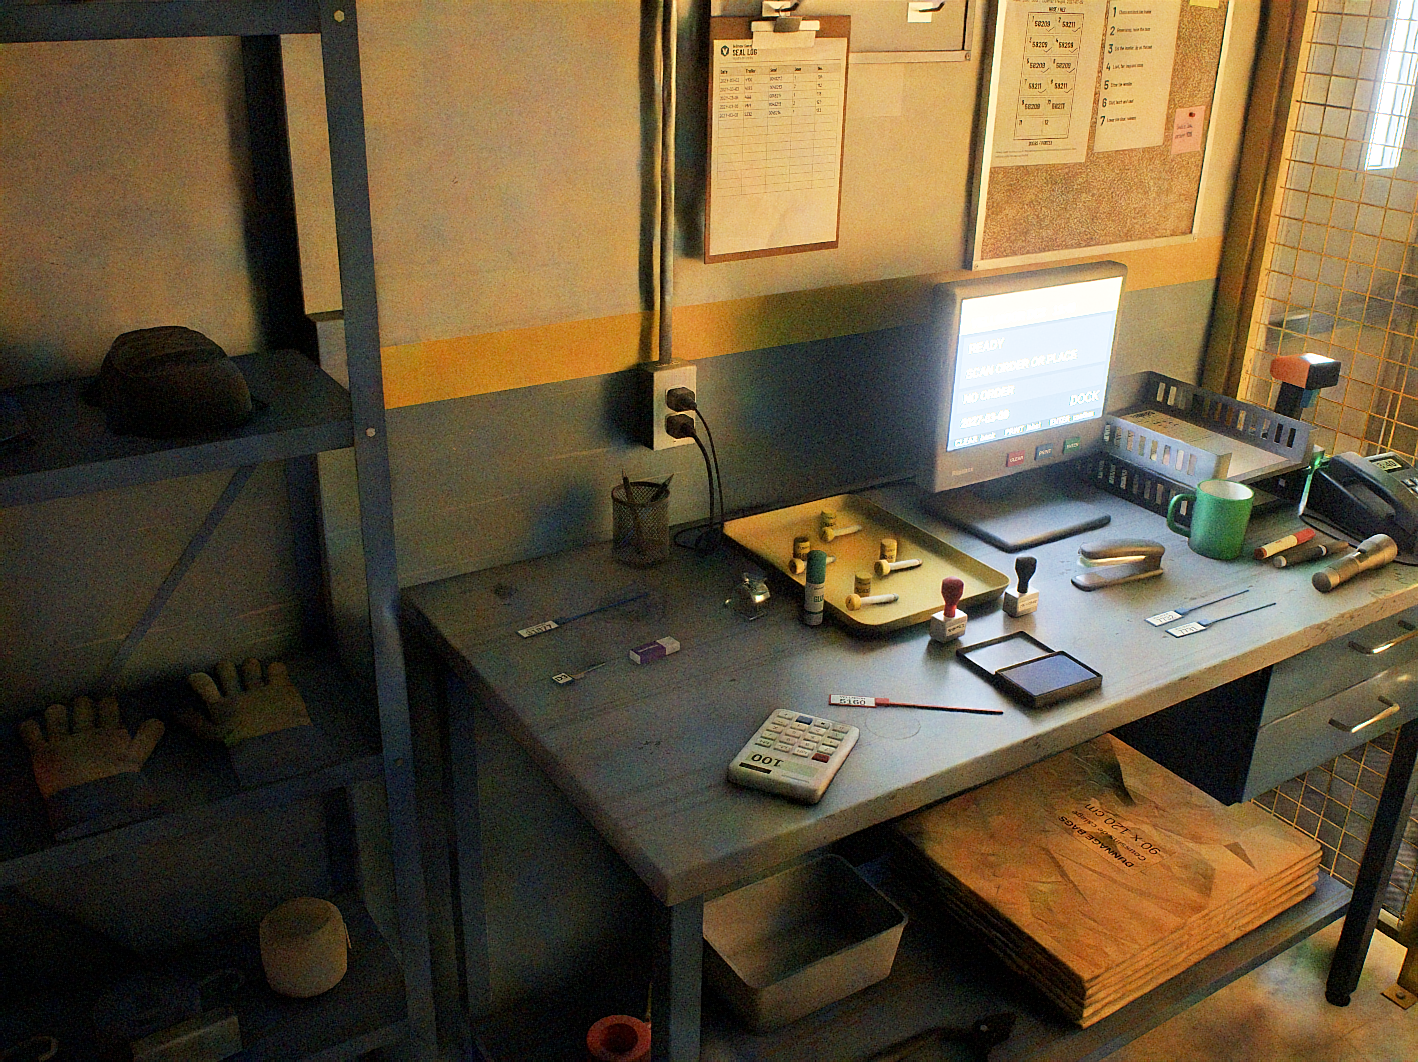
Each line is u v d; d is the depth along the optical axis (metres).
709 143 1.749
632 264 1.793
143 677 1.628
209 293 1.506
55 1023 1.638
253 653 1.697
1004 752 1.462
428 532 1.773
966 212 2.084
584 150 1.694
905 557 1.896
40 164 1.364
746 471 2.032
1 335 1.403
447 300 1.668
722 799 1.359
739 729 1.480
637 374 1.858
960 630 1.674
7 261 1.380
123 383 1.292
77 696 1.591
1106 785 2.477
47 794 1.391
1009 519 1.998
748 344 1.947
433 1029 1.696
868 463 2.165
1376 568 1.891
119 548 1.555
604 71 1.670
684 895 1.265
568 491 1.870
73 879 1.672
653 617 1.717
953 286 1.821
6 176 1.350
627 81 1.692
